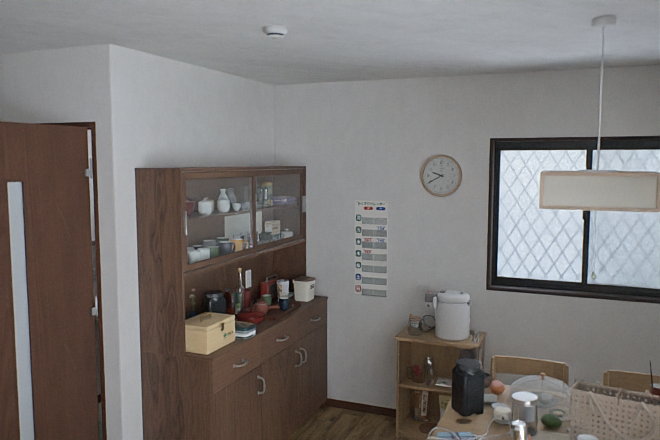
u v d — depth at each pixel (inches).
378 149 164.95
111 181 116.30
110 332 119.74
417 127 160.30
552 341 151.97
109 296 119.02
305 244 173.25
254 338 133.30
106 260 118.51
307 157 173.26
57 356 111.89
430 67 142.41
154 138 126.73
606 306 146.46
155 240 120.99
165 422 124.10
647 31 102.84
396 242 165.33
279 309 156.50
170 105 131.27
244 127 160.61
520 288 154.62
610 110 142.37
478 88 153.43
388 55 126.32
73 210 114.17
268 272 175.32
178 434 123.09
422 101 159.18
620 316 145.47
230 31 103.08
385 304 168.13
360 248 169.45
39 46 116.68
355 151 167.54
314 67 142.54
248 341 130.87
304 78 161.47
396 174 163.64
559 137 146.86
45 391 109.62
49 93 120.33
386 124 163.47
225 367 122.97
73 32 103.97
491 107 152.63
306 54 125.21
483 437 96.36
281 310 155.45
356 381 173.57
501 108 151.73
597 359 148.30
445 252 160.39
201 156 142.77
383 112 163.50
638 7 86.83
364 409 173.09
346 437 157.40
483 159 154.51
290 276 175.95
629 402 88.71
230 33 104.69
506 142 154.74
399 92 161.33
